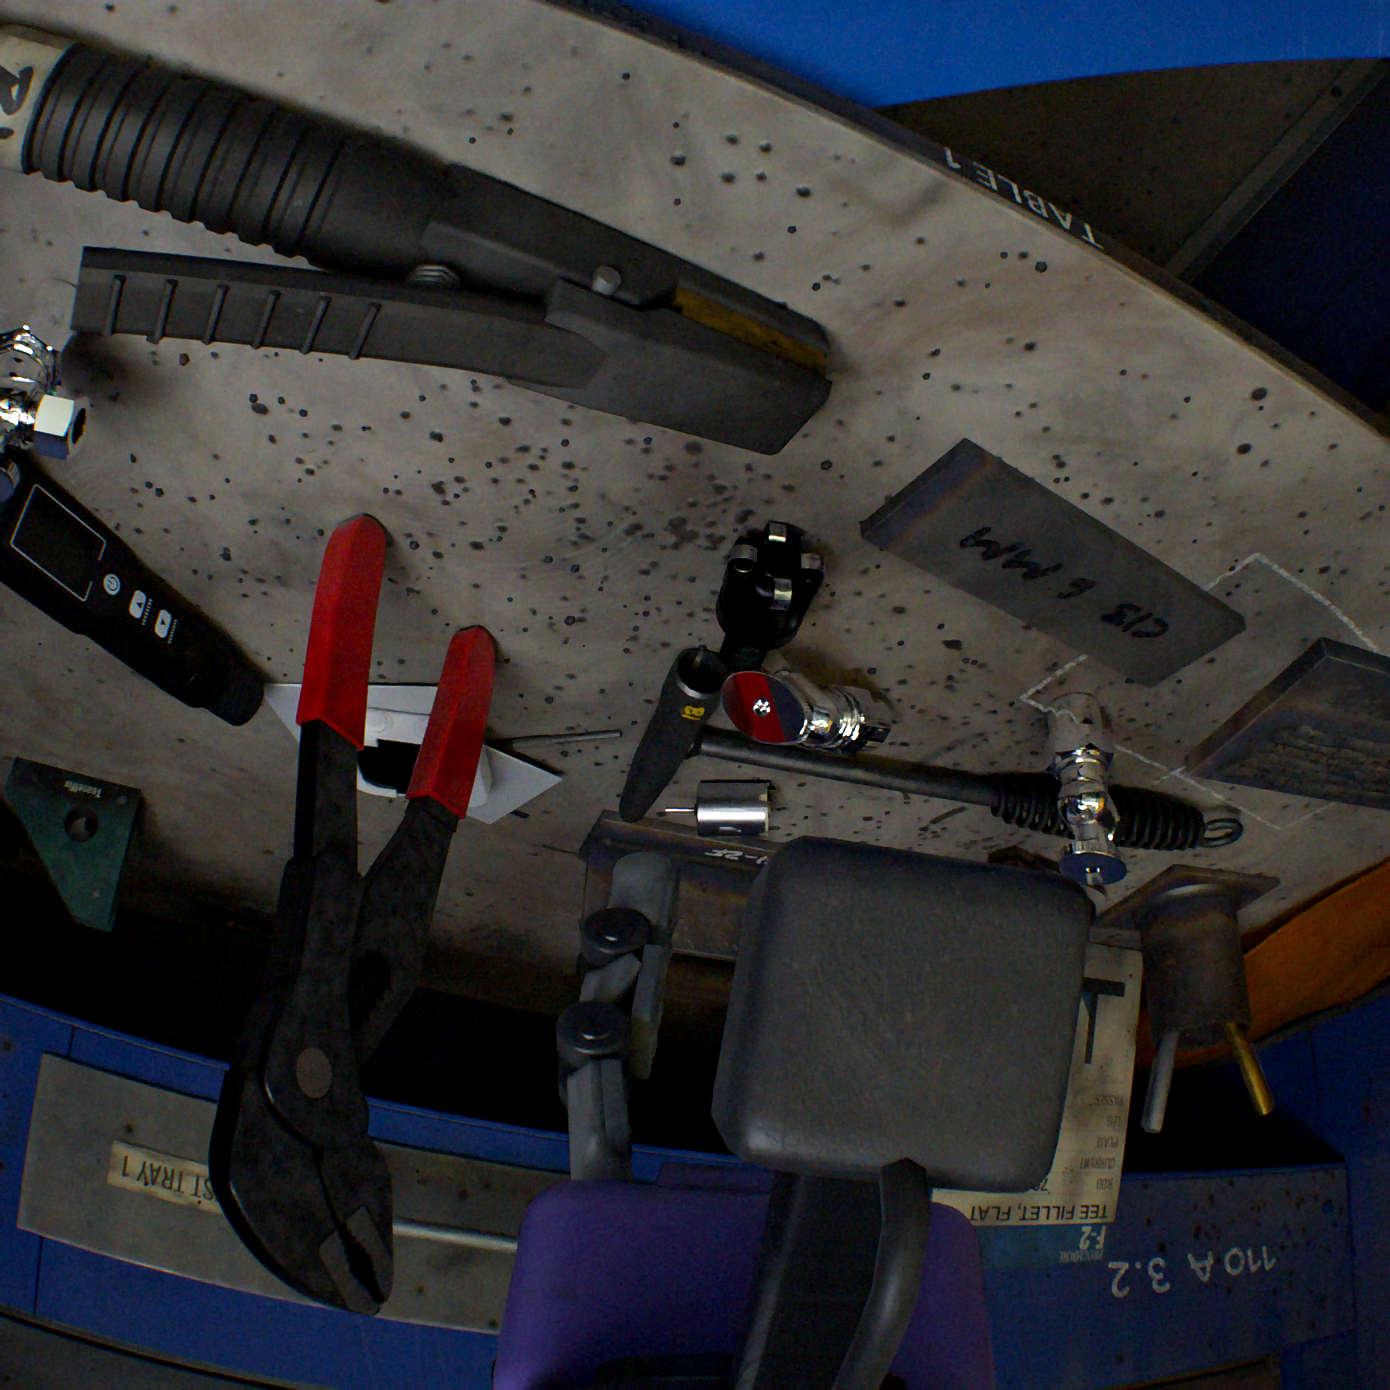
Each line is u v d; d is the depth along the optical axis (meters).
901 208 0.275
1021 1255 0.597
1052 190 1.246
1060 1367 0.569
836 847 0.079
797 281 0.296
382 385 0.328
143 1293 0.394
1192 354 0.307
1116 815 0.435
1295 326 1.110
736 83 0.247
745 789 0.507
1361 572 0.383
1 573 0.339
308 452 0.351
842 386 0.326
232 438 0.346
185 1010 0.882
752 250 0.288
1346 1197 0.741
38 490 0.350
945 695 0.456
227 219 0.238
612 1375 0.114
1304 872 0.605
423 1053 0.968
